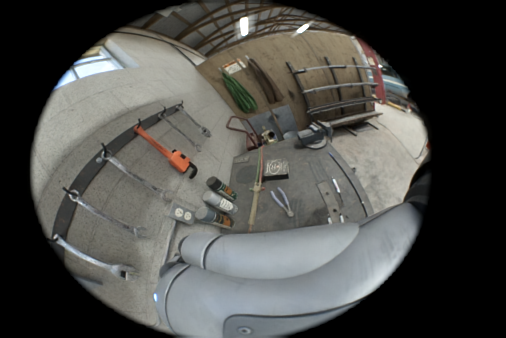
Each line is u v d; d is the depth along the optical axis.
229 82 1.158
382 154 0.603
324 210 0.318
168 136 0.458
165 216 0.332
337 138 1.316
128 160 0.276
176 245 0.306
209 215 0.387
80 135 0.113
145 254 0.196
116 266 0.077
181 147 0.514
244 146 1.420
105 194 0.180
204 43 1.336
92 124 0.149
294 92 1.184
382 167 0.560
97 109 0.153
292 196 0.445
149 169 0.341
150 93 0.381
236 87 1.231
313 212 0.342
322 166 0.446
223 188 0.533
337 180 0.355
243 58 0.851
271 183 0.559
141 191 0.290
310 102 1.244
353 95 0.780
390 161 0.462
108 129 0.211
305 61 0.671
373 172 0.655
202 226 0.452
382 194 0.448
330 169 0.408
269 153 0.732
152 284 0.128
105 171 0.196
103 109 0.177
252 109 1.562
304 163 0.523
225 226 0.457
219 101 1.268
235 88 1.227
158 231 0.281
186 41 1.005
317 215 0.324
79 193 0.102
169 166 0.423
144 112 0.352
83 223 0.084
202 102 0.853
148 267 0.171
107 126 0.206
